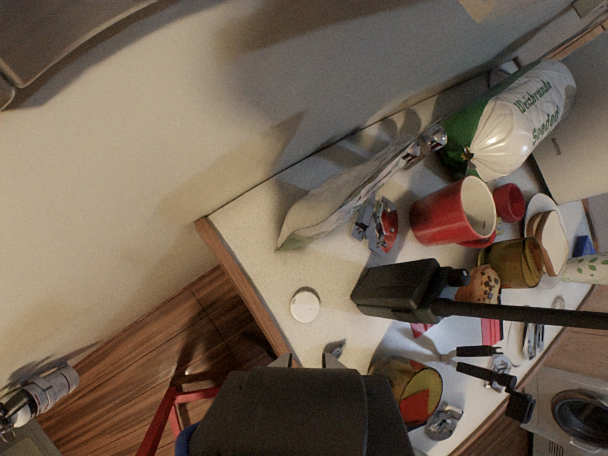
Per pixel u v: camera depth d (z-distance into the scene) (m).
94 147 0.090
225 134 0.135
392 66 0.108
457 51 0.099
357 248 0.266
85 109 0.068
